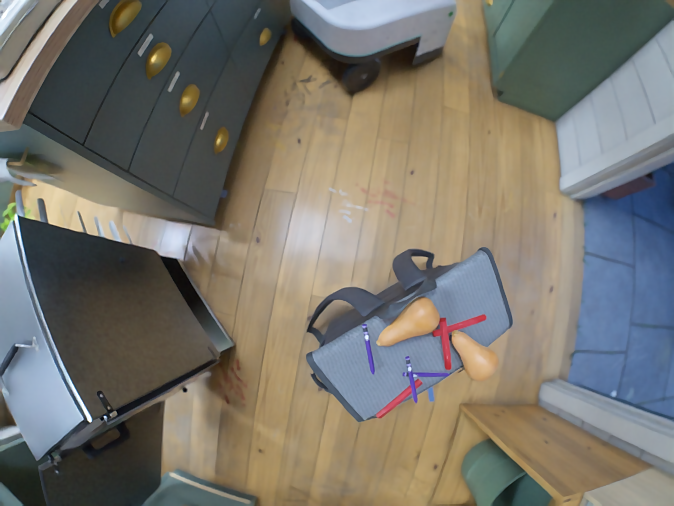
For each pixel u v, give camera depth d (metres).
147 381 0.448
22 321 0.289
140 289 0.629
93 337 0.386
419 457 0.912
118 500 0.464
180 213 0.798
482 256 0.500
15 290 0.296
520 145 1.099
